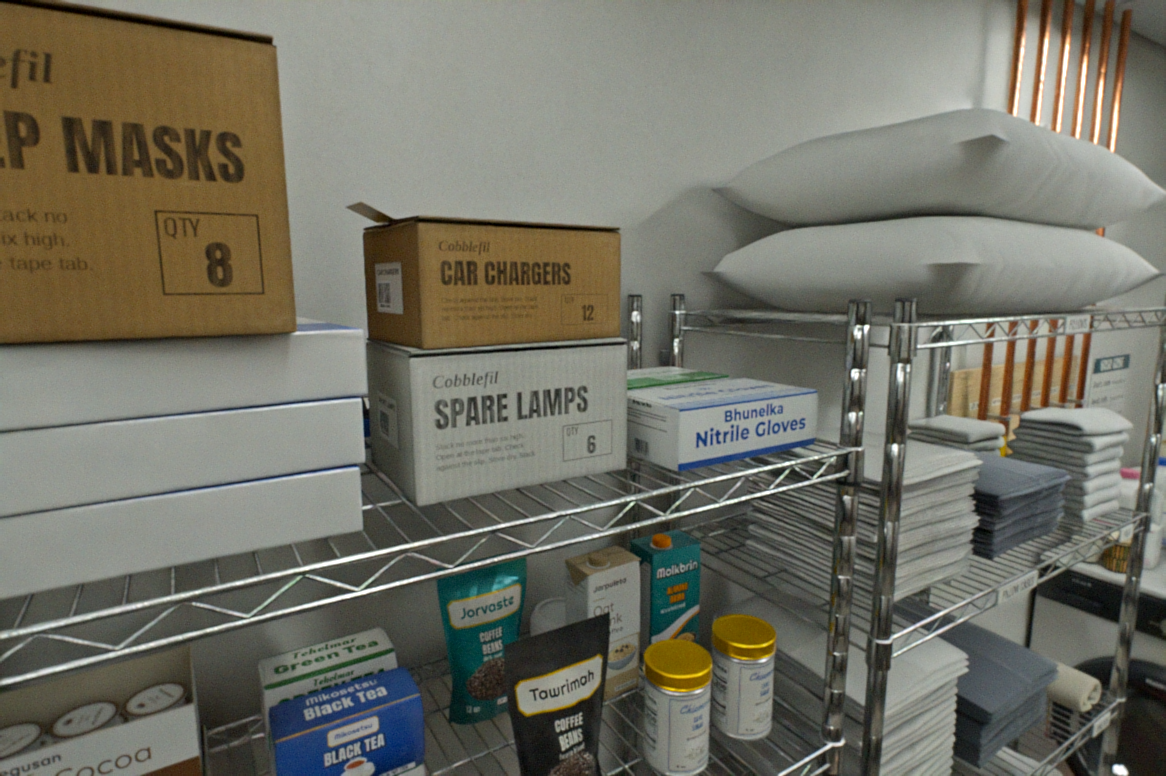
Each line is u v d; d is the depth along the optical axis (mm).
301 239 825
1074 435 1239
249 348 447
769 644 797
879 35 1360
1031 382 1778
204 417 435
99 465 407
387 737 641
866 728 863
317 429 476
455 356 552
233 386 444
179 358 424
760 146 1223
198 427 434
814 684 1022
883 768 992
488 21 915
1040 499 1156
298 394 469
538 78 967
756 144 1217
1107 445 1232
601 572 856
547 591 1101
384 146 864
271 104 414
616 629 883
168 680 679
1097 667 1947
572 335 618
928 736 1062
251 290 423
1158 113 2151
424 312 531
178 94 390
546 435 609
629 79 1051
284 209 426
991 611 1993
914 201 905
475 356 561
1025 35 1658
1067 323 980
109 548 416
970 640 1320
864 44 1339
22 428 383
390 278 579
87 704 592
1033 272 893
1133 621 1329
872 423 1532
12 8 349
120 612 383
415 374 536
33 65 356
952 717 1088
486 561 510
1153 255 2289
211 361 434
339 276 856
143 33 377
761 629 830
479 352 568
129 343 407
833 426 1455
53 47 359
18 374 378
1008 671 1230
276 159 419
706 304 1205
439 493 561
